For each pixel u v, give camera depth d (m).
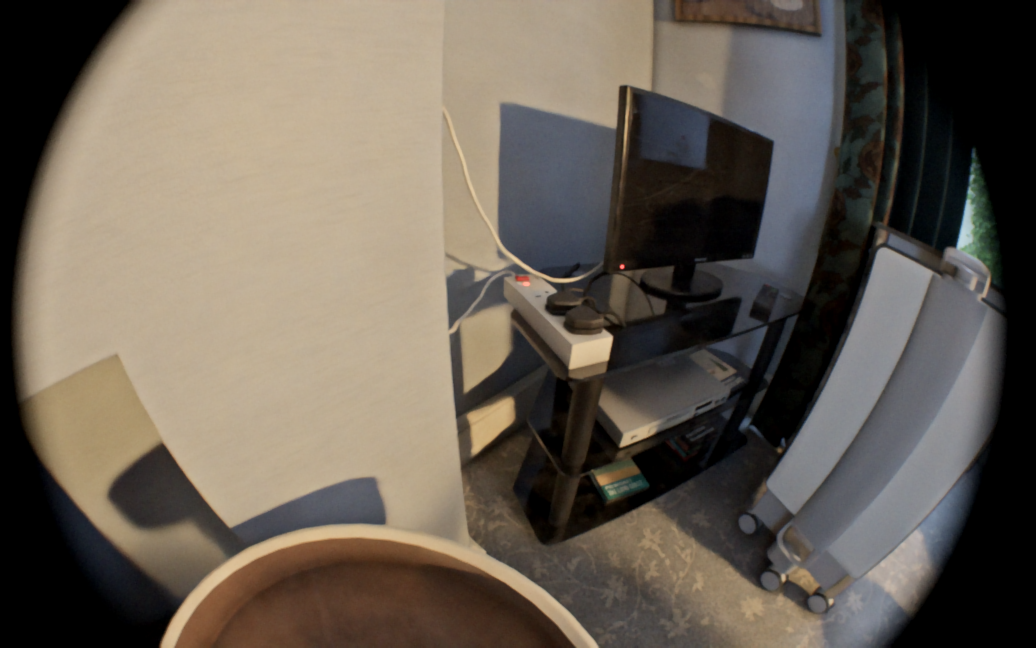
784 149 0.851
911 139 0.448
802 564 0.462
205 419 0.208
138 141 0.114
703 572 0.678
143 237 0.140
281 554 0.238
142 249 0.141
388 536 0.268
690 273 0.767
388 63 0.220
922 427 0.272
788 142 0.830
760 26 0.701
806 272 0.937
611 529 0.832
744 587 0.610
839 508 0.412
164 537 0.394
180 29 0.098
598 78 0.869
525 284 0.626
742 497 0.872
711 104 0.971
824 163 0.763
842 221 0.711
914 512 0.260
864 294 0.388
